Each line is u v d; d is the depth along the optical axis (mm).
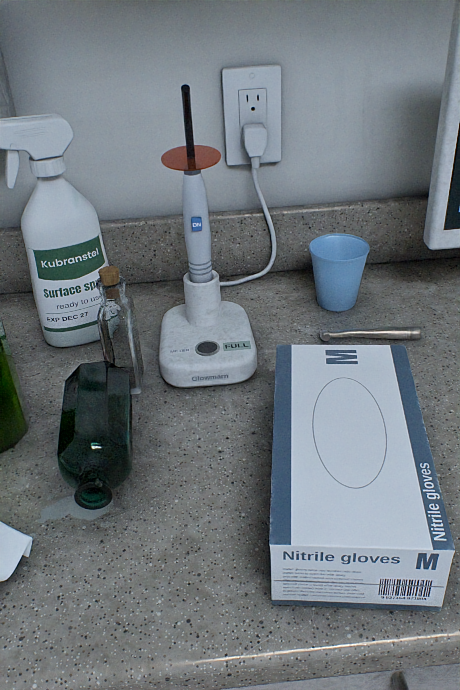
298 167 856
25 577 525
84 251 731
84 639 479
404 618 482
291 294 866
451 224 735
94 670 462
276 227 876
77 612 498
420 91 815
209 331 745
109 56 761
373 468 509
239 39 763
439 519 466
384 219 884
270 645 470
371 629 476
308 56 781
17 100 780
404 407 566
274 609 492
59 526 565
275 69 776
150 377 732
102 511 576
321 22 761
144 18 743
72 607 501
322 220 877
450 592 498
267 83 784
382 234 896
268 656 466
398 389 586
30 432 666
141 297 876
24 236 715
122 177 842
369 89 808
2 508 585
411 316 810
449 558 450
